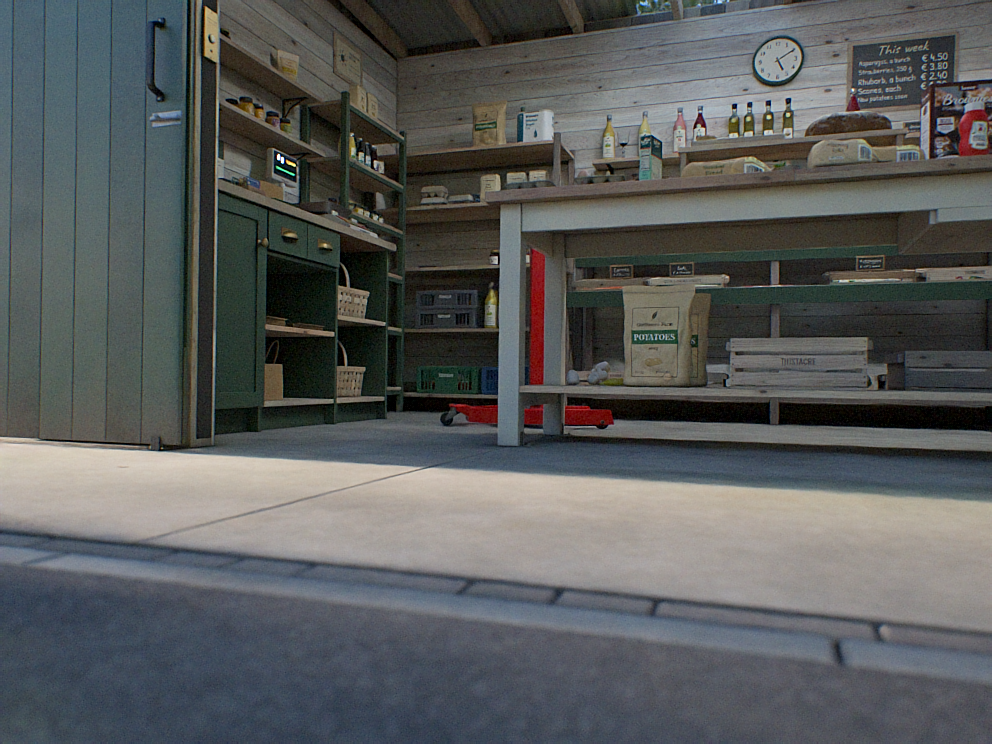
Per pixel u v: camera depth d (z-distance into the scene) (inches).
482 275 198.92
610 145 188.07
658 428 139.00
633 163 187.19
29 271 95.07
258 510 50.20
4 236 96.47
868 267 157.77
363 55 195.13
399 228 191.24
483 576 34.12
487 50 204.19
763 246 111.39
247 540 40.99
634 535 43.49
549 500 55.54
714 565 36.72
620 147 192.35
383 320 157.95
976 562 38.20
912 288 145.46
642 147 98.31
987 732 20.10
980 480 70.52
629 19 195.24
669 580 33.86
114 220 90.87
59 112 93.79
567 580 33.63
